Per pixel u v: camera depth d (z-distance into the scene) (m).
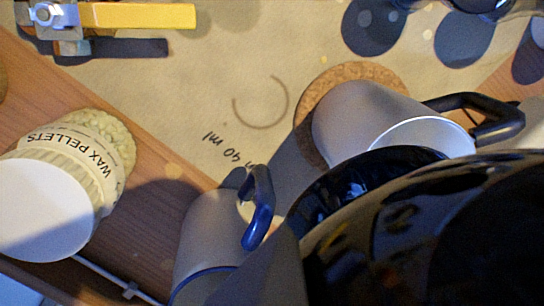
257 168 0.301
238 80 0.326
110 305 0.360
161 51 0.310
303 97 0.333
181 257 0.285
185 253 0.284
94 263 0.385
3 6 0.285
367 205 0.058
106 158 0.259
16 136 0.324
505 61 0.345
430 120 0.279
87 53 0.283
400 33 0.325
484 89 0.354
